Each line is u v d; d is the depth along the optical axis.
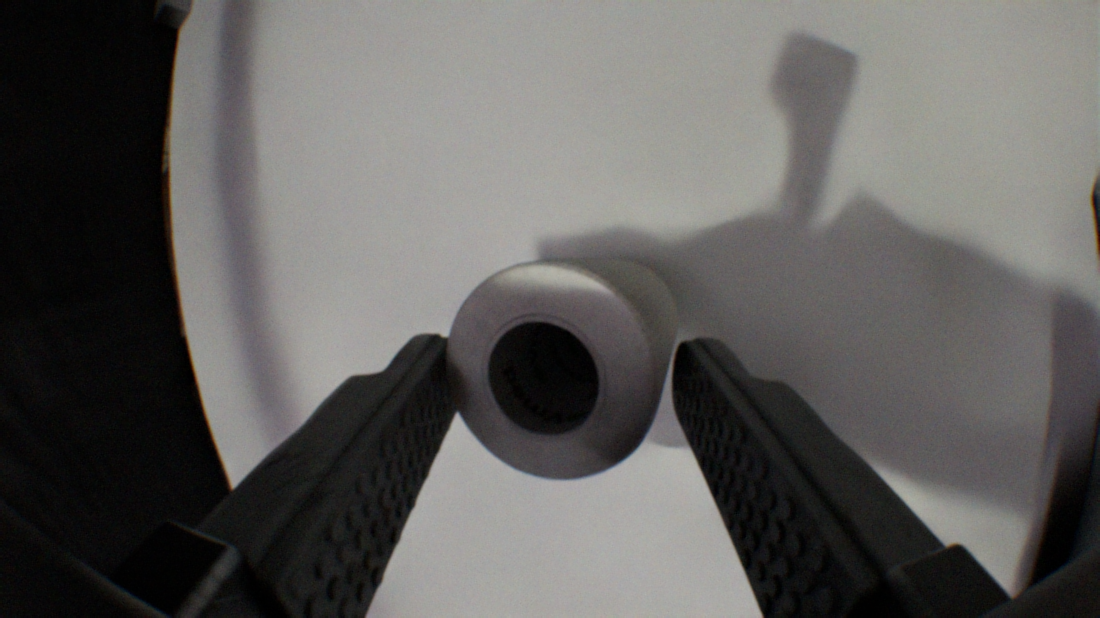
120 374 0.230
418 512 0.193
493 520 0.176
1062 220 0.075
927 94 0.092
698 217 0.129
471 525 0.181
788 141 0.114
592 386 0.103
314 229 0.194
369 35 0.168
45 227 0.172
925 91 0.092
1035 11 0.064
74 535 0.150
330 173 0.186
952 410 0.101
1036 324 0.084
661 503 0.146
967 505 0.099
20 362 0.143
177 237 0.279
